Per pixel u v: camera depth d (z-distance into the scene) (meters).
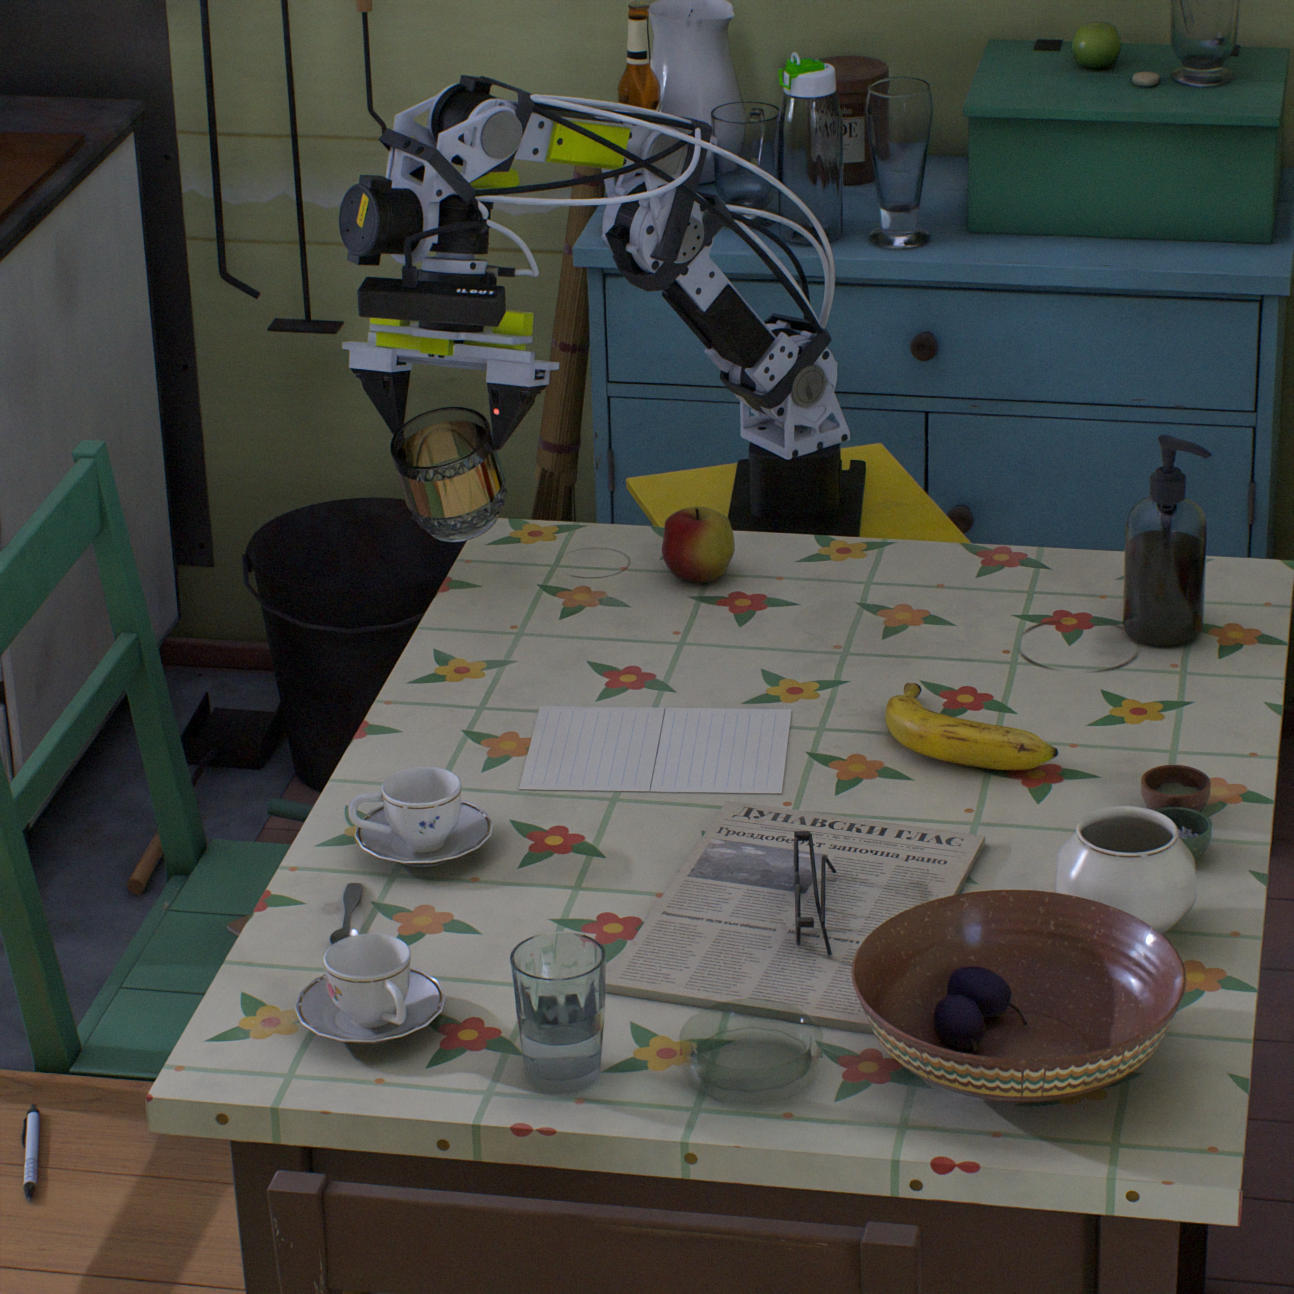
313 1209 2.248
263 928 2.761
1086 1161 2.454
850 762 2.978
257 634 4.872
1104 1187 2.440
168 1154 3.033
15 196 4.132
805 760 2.983
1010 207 4.128
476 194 3.174
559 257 4.560
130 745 4.684
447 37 4.464
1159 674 3.107
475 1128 2.515
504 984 2.679
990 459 4.177
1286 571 3.287
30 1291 2.865
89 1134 3.063
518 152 3.205
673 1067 2.572
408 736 3.040
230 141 4.576
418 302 3.151
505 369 3.205
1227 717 3.033
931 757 2.968
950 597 3.256
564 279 4.339
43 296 4.197
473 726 3.053
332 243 4.610
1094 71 4.168
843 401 4.181
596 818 2.903
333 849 2.869
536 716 3.067
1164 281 4.029
